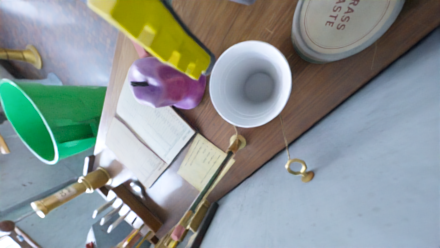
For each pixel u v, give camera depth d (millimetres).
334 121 183
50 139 1184
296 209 127
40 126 1161
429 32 150
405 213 68
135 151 388
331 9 141
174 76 189
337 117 184
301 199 131
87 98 1060
